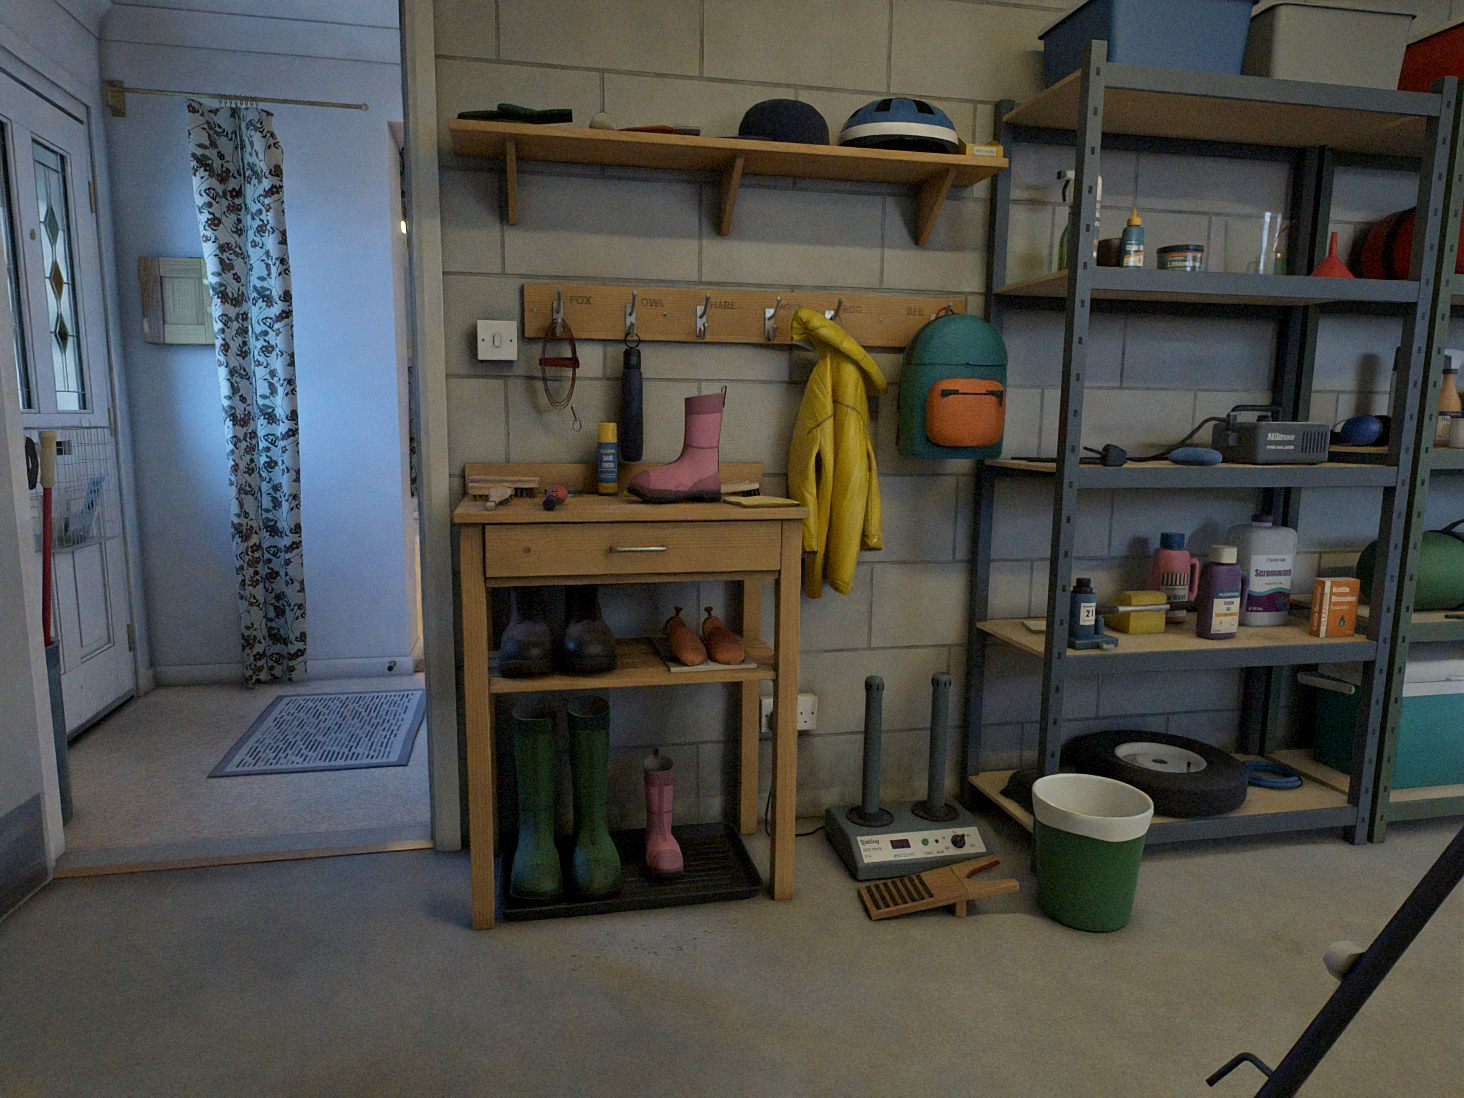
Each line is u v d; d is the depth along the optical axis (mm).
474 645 1810
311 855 2203
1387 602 2223
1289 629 2364
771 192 2182
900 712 2449
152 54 3255
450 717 2194
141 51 3247
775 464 2281
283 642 3584
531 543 1793
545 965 1780
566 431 2167
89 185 3119
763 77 2139
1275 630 2352
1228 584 2227
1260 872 2173
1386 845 2318
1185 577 2411
